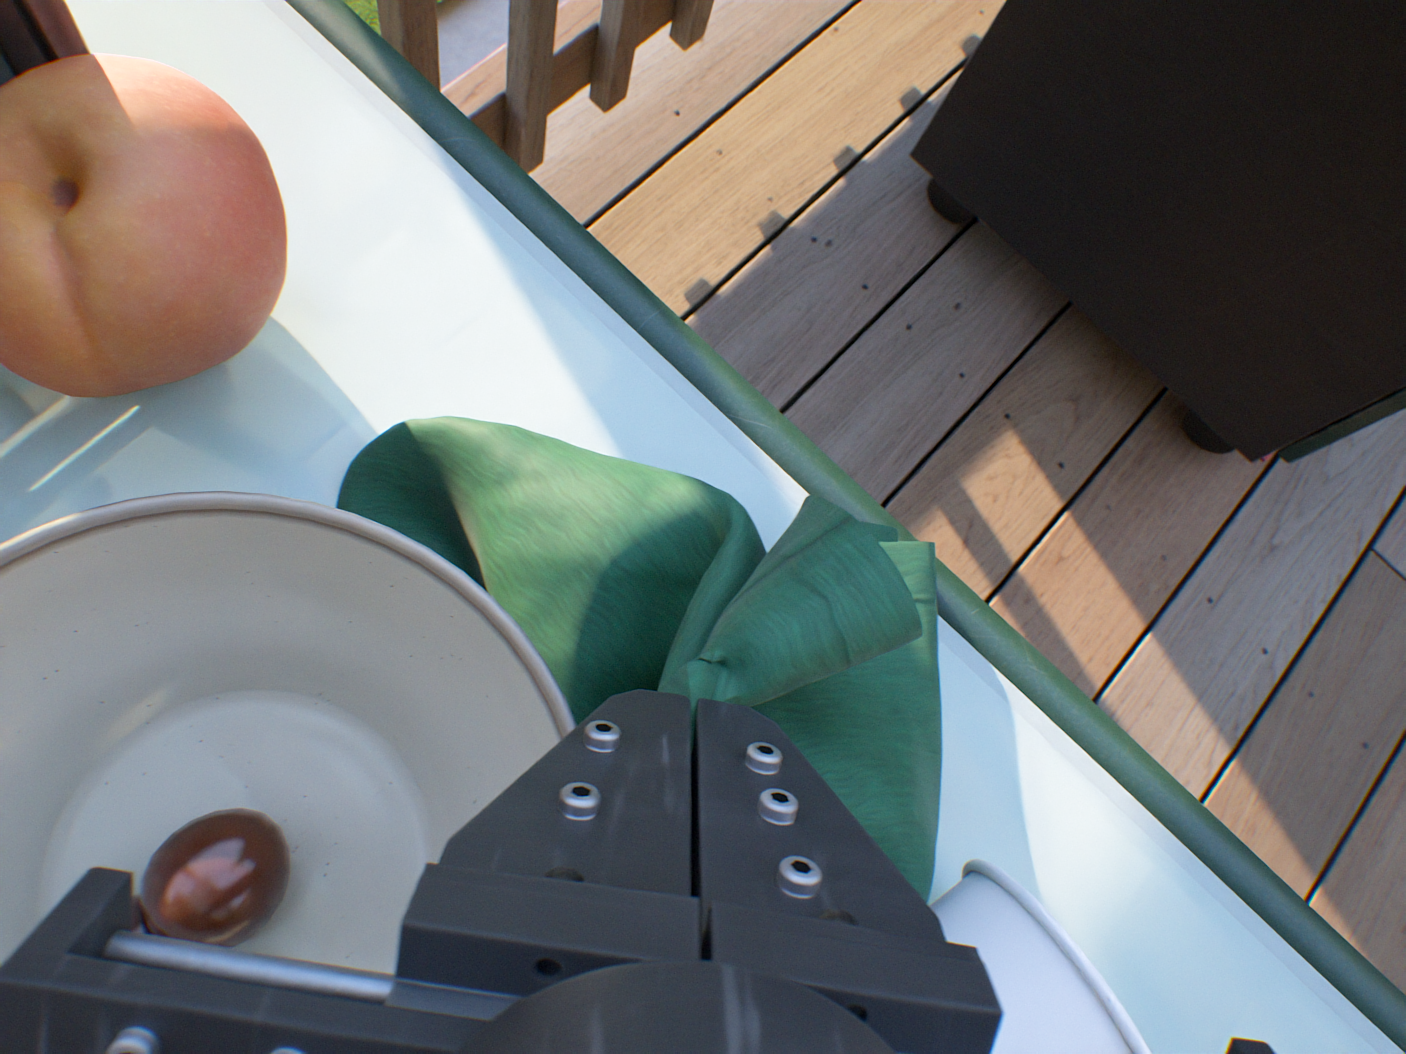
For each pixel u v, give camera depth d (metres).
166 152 0.226
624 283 0.324
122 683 0.242
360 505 0.283
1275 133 0.846
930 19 1.311
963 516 1.123
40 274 0.223
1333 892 1.079
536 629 0.250
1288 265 0.920
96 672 0.238
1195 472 1.192
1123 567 1.141
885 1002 0.123
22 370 0.241
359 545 0.228
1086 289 1.102
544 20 0.879
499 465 0.264
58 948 0.115
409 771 0.257
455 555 0.285
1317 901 1.072
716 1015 0.102
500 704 0.236
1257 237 0.923
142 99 0.227
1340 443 1.243
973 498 1.132
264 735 0.255
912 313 1.184
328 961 0.244
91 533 0.217
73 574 0.222
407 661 0.247
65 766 0.240
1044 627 1.103
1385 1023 0.301
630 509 0.258
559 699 0.221
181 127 0.230
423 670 0.246
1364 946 1.068
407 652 0.246
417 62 0.783
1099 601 1.124
